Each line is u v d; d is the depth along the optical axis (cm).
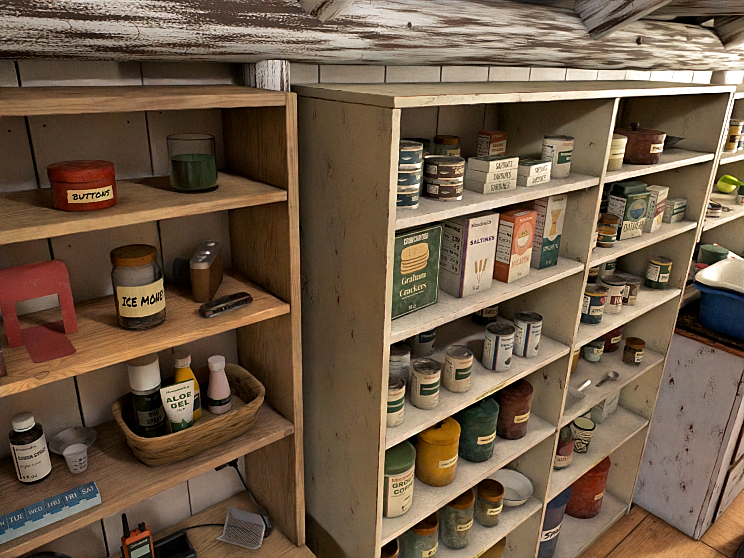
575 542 227.7
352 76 131.4
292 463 123.0
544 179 139.4
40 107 72.6
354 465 130.8
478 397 141.8
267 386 124.4
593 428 206.7
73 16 81.3
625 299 195.0
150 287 94.5
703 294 217.4
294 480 124.0
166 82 105.3
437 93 104.2
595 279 212.8
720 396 218.0
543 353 162.2
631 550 232.3
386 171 100.4
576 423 213.3
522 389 167.8
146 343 92.5
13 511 94.3
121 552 117.7
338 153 110.1
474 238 128.5
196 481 137.3
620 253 169.2
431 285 125.7
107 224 82.6
